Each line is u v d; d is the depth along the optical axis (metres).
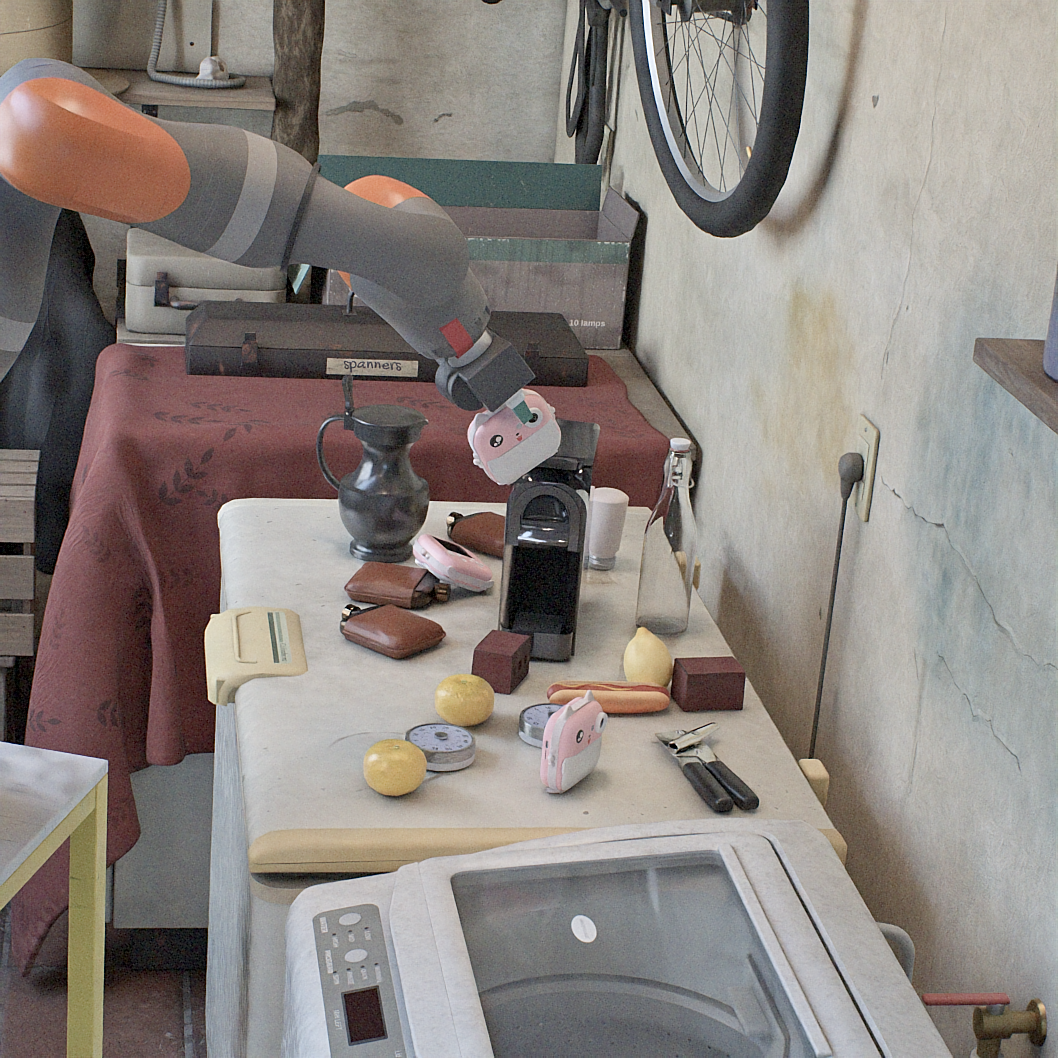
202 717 3.791
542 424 2.716
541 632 3.004
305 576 3.233
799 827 2.463
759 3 3.502
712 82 3.774
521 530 2.954
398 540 3.285
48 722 3.696
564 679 2.969
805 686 3.197
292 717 2.805
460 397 2.650
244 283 4.138
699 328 3.826
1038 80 2.422
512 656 2.894
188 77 4.800
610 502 3.291
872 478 2.921
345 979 2.246
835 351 3.093
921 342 2.760
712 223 3.315
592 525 3.313
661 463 3.767
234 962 2.914
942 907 2.652
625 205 4.286
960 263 2.637
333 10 4.860
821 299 3.160
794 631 3.254
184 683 3.765
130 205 2.376
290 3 4.615
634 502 3.786
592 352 4.256
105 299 5.000
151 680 3.769
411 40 4.905
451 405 3.874
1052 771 2.349
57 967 3.960
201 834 3.880
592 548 3.325
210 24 4.815
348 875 2.552
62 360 4.172
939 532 2.687
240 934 2.791
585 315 4.246
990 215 2.549
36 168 2.324
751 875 2.346
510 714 2.857
